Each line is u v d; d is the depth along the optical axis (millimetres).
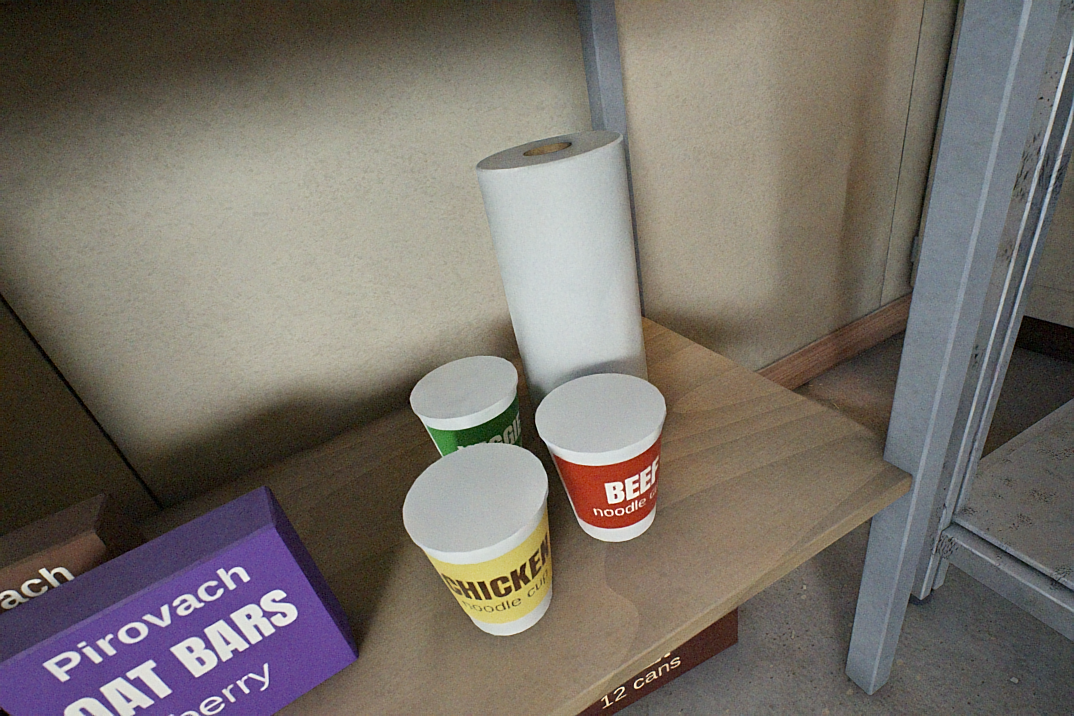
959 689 554
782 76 735
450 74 551
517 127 603
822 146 818
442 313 650
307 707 354
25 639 271
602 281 434
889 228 967
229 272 533
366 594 424
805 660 609
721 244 805
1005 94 276
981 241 317
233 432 595
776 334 943
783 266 883
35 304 476
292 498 547
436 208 598
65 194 456
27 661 265
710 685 607
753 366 949
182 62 456
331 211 552
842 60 770
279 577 321
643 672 587
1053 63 347
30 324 480
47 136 437
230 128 488
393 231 587
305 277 566
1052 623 490
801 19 713
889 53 805
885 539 462
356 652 374
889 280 1029
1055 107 355
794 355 978
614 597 376
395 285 611
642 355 504
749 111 733
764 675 604
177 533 318
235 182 506
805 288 929
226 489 584
